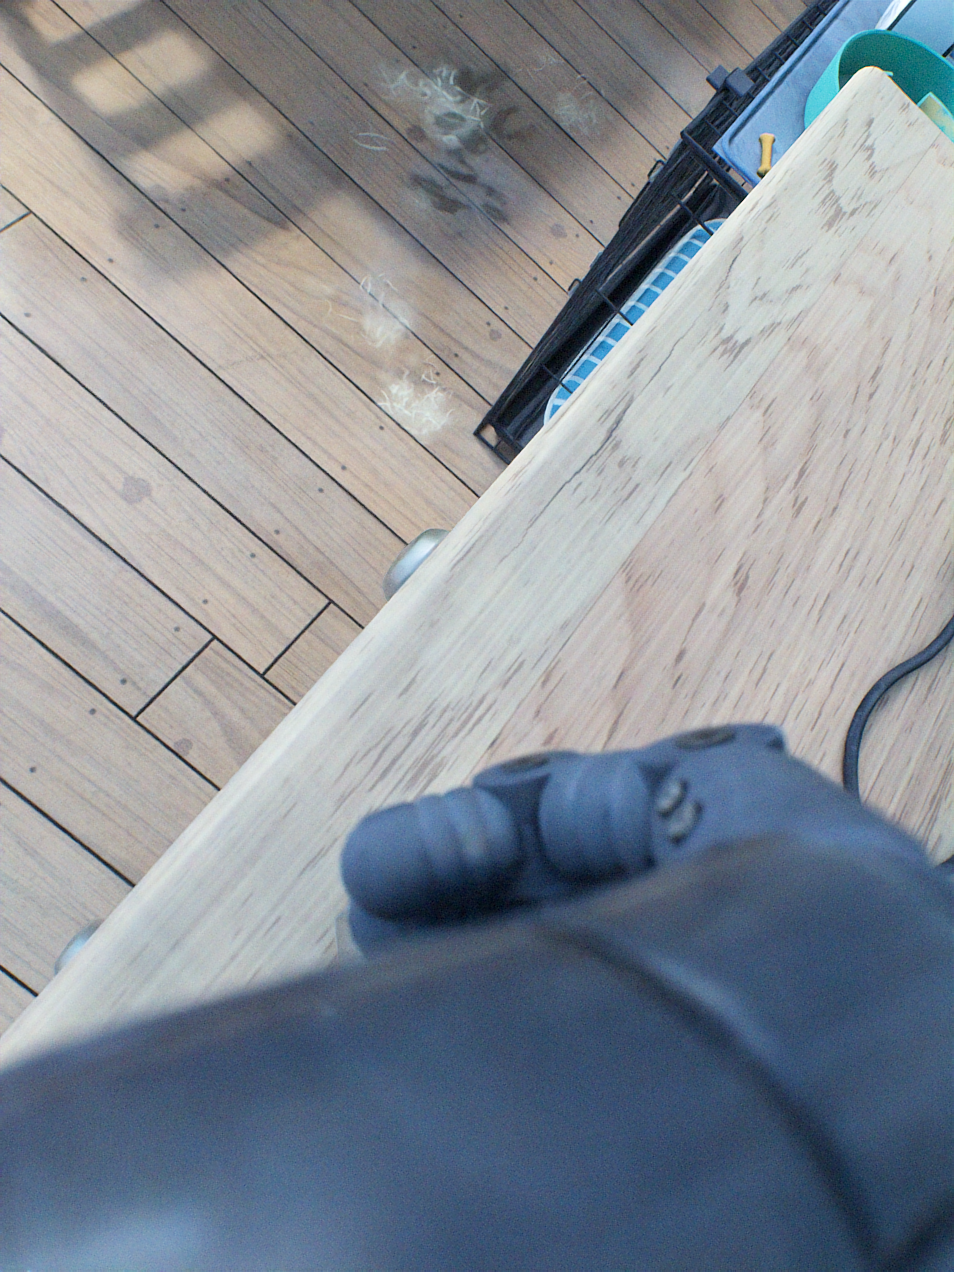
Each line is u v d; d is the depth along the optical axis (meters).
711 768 0.068
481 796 0.088
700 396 0.250
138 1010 0.158
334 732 0.185
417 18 1.428
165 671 1.004
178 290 1.141
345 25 1.369
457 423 1.241
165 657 1.008
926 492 0.274
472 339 1.291
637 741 0.211
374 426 1.191
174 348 1.117
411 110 1.370
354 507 1.147
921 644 0.255
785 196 0.289
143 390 1.087
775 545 0.245
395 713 0.191
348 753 0.185
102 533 1.021
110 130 1.170
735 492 0.245
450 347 1.273
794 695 0.233
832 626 0.244
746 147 0.781
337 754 0.184
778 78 0.819
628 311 1.356
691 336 0.256
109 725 0.966
